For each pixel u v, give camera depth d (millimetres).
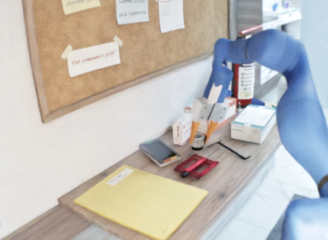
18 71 778
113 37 1000
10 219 838
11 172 818
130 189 982
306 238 413
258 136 1203
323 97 3292
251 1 1570
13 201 838
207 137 1193
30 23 755
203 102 1088
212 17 1441
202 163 1080
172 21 1216
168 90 1307
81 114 978
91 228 1112
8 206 827
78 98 944
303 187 2485
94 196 955
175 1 1204
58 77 871
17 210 853
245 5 1598
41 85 824
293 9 2017
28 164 859
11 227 844
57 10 817
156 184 1000
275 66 703
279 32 683
